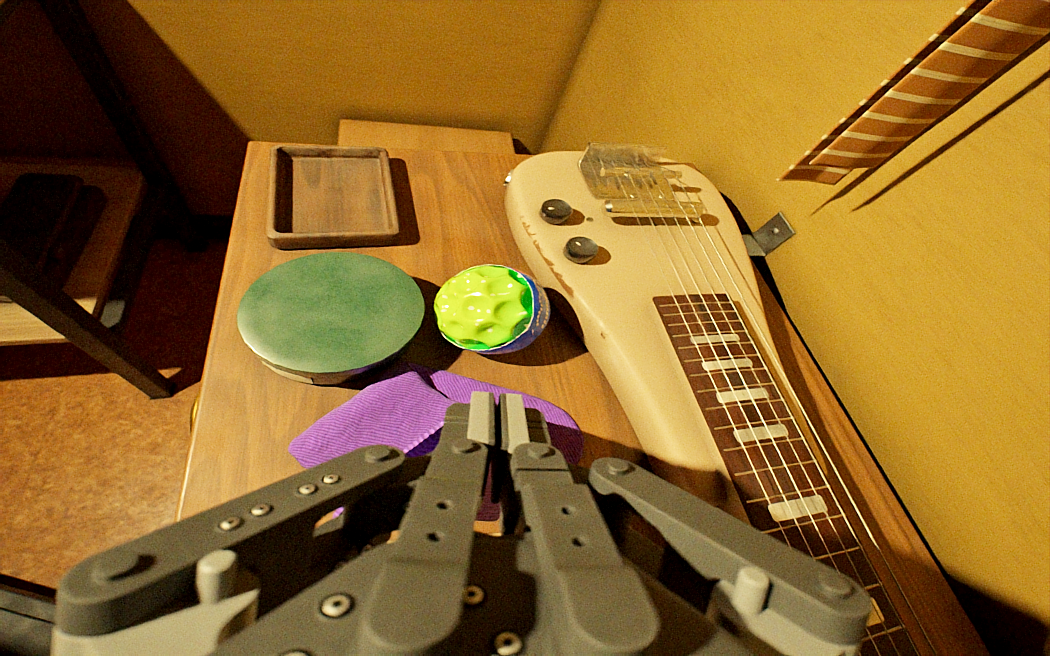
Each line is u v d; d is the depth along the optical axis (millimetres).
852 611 87
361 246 384
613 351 336
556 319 382
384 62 848
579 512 99
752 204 501
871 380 386
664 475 305
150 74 798
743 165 512
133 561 78
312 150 416
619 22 755
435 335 349
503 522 125
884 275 375
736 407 307
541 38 857
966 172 322
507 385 338
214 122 902
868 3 383
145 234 872
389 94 910
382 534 117
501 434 143
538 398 334
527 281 323
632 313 354
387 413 296
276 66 822
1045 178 285
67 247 762
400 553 82
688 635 79
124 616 74
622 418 341
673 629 79
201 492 260
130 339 1006
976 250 318
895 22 364
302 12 749
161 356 999
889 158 369
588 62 862
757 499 272
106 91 763
